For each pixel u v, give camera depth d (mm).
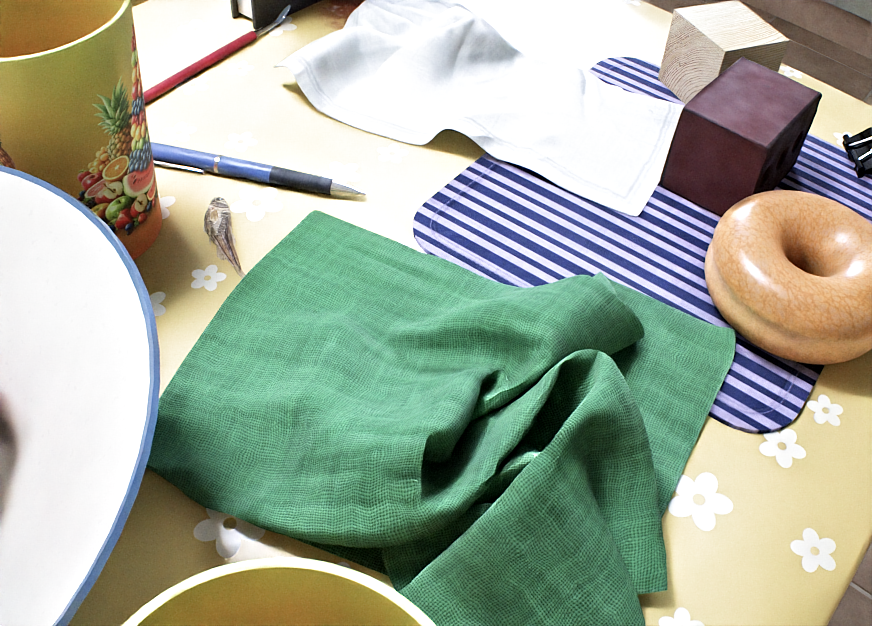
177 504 321
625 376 367
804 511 327
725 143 411
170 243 416
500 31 562
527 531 286
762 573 309
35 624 209
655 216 438
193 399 350
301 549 311
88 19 370
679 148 432
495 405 330
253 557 308
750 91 430
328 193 439
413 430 298
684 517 325
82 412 276
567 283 364
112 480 240
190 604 174
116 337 278
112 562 303
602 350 356
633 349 375
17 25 361
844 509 328
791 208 386
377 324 384
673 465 339
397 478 290
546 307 350
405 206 439
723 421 354
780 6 2116
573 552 287
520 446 317
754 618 297
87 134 341
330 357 353
